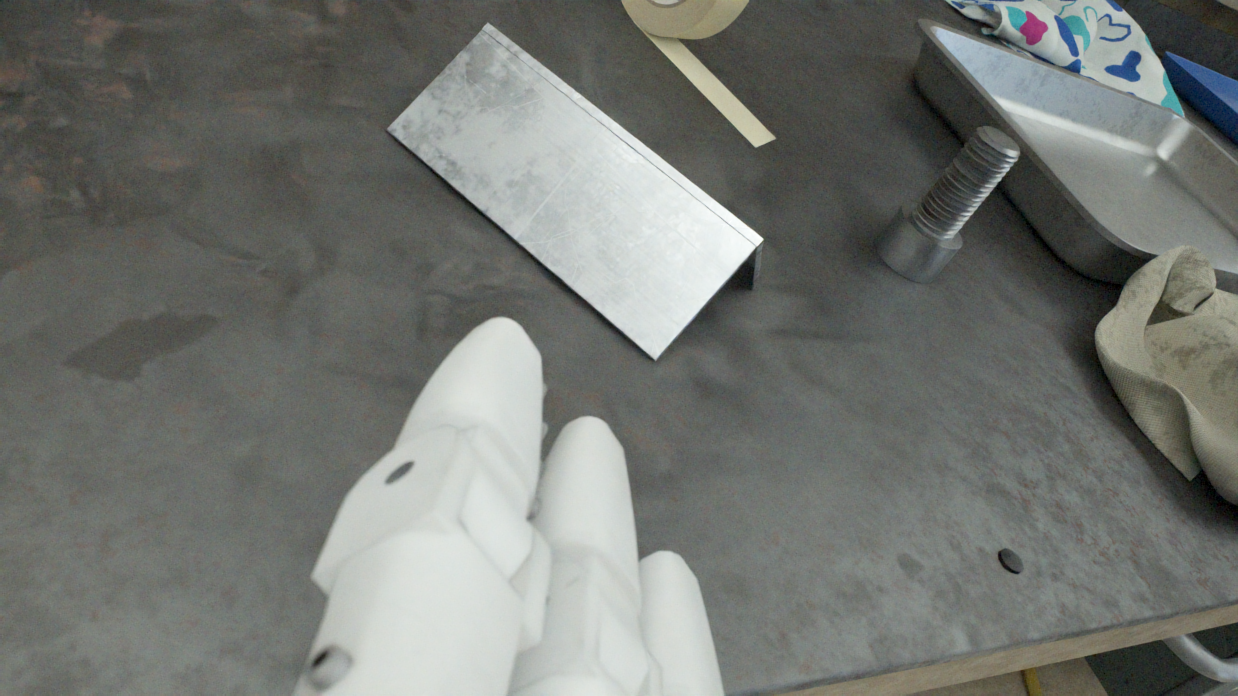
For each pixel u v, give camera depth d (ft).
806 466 0.866
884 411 0.984
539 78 0.953
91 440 0.590
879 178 1.430
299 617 0.565
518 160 0.935
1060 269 1.476
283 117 0.917
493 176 0.935
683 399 0.862
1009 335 1.233
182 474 0.600
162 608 0.534
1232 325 1.265
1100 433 1.147
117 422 0.607
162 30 0.937
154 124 0.830
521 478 0.272
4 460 0.556
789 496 0.827
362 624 0.181
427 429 0.265
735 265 0.883
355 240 0.831
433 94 0.964
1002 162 1.120
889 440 0.950
